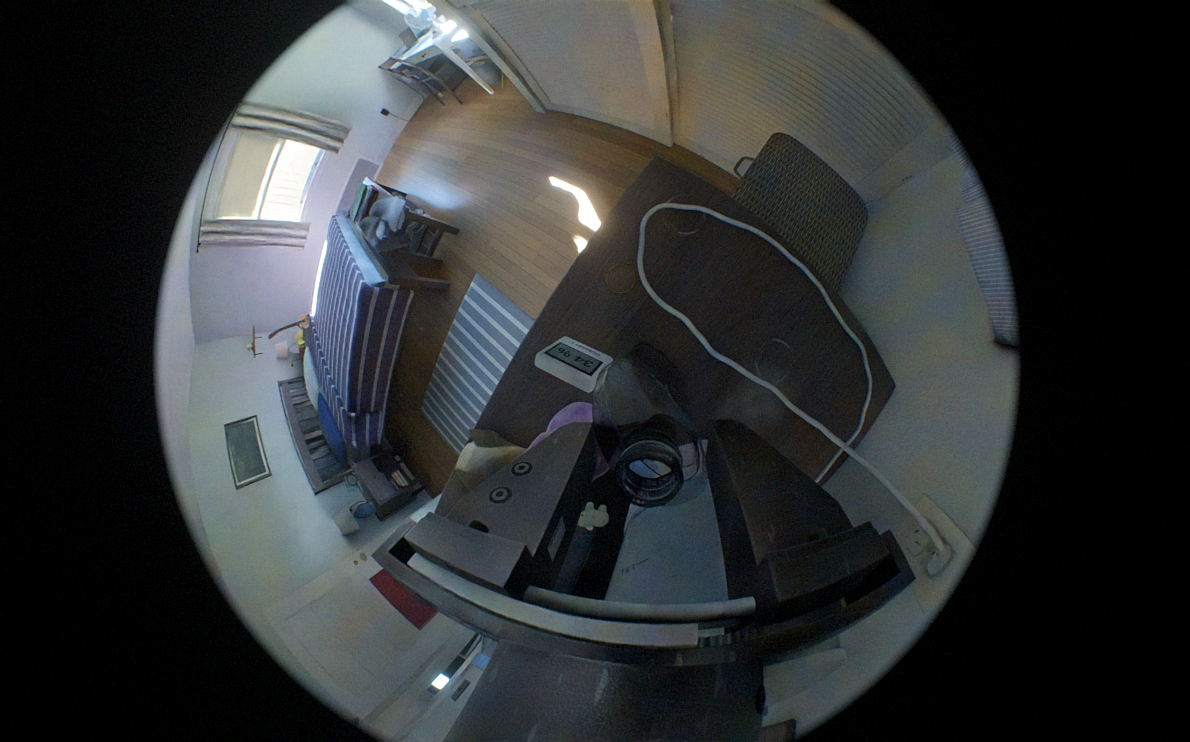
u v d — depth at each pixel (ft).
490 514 0.206
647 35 0.869
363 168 4.768
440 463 5.539
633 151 3.083
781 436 0.730
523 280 3.996
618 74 1.705
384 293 3.133
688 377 0.822
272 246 2.940
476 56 2.072
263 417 2.875
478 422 1.152
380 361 3.864
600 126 3.136
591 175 3.365
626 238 0.816
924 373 0.354
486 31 1.055
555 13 0.748
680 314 0.783
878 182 0.721
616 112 2.634
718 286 0.745
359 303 2.908
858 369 0.582
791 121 1.068
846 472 0.618
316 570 1.784
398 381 5.658
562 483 0.248
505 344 4.256
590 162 3.326
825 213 1.058
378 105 3.168
